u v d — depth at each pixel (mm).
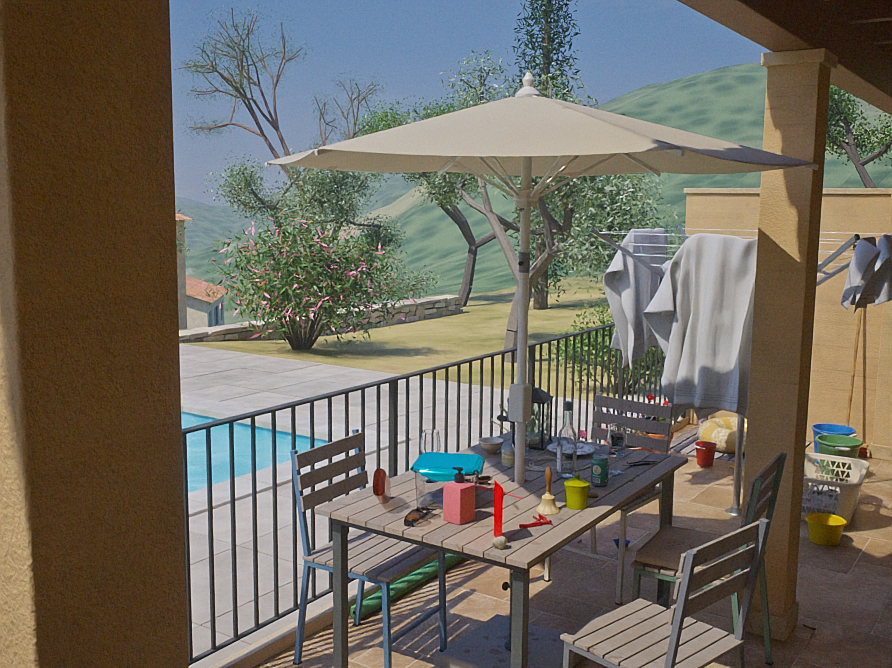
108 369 987
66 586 967
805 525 5238
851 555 4793
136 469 1029
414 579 4293
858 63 4224
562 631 3902
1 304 907
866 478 6162
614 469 3707
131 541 1031
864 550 4866
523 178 3368
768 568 3847
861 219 6744
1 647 978
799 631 3928
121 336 997
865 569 4610
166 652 1087
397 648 3736
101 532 997
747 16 2934
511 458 3722
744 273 4634
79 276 948
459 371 4666
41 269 912
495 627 3795
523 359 3457
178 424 1073
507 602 4180
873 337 6785
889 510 5515
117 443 1004
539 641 3678
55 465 944
